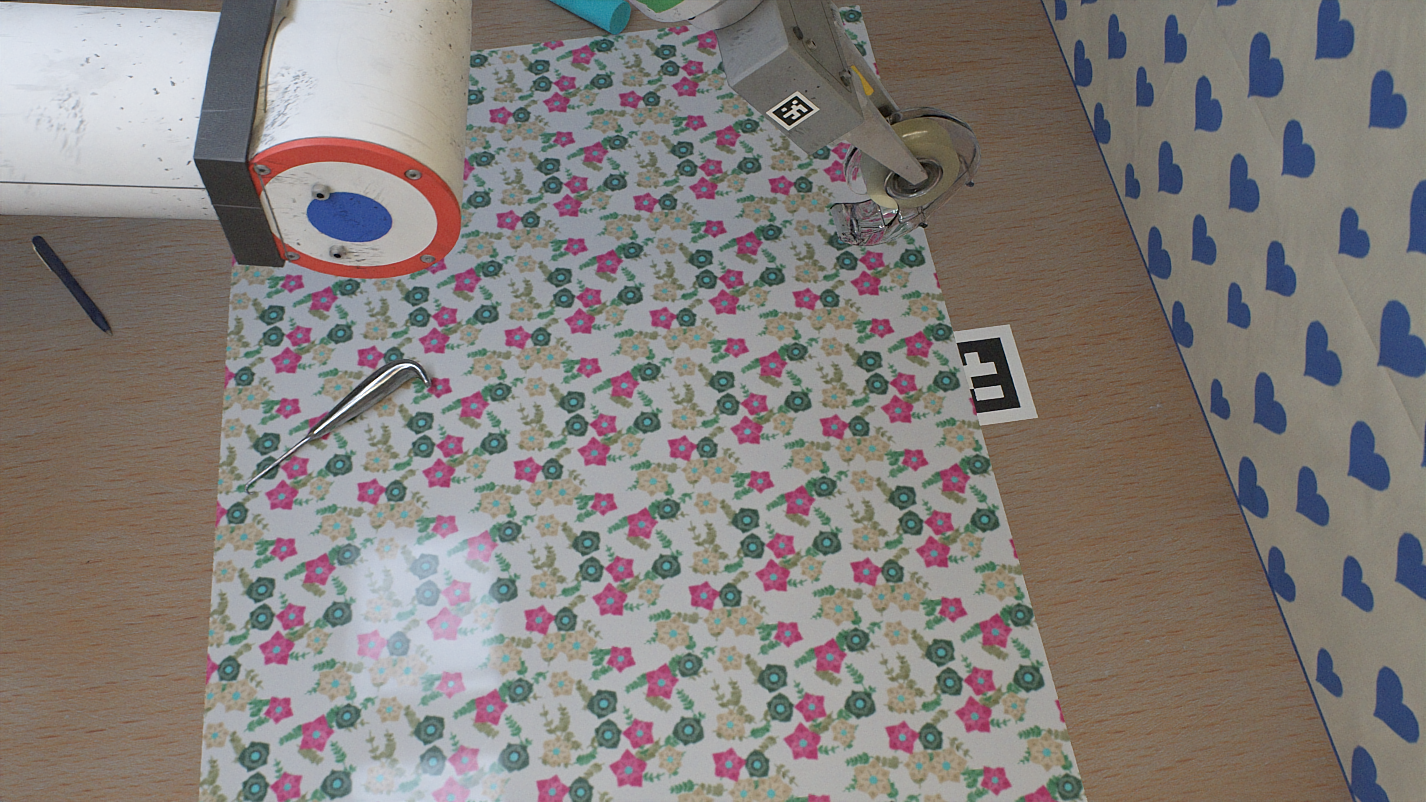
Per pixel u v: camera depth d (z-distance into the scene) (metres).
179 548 0.887
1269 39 0.763
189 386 0.955
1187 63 0.875
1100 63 1.030
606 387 0.946
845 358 0.956
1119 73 0.995
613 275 0.998
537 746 0.811
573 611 0.857
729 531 0.885
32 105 0.381
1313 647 0.811
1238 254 0.840
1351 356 0.721
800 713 0.819
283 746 0.813
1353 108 0.686
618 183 1.046
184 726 0.823
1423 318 0.649
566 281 0.996
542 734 0.815
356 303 0.989
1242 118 0.809
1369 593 0.736
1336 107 0.702
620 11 1.116
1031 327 0.970
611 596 0.862
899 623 0.849
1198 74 0.861
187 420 0.940
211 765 0.807
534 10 1.154
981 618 0.850
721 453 0.916
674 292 0.989
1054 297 0.984
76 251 1.022
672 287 0.992
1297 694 0.822
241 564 0.878
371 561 0.878
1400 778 0.730
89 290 1.002
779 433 0.924
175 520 0.899
